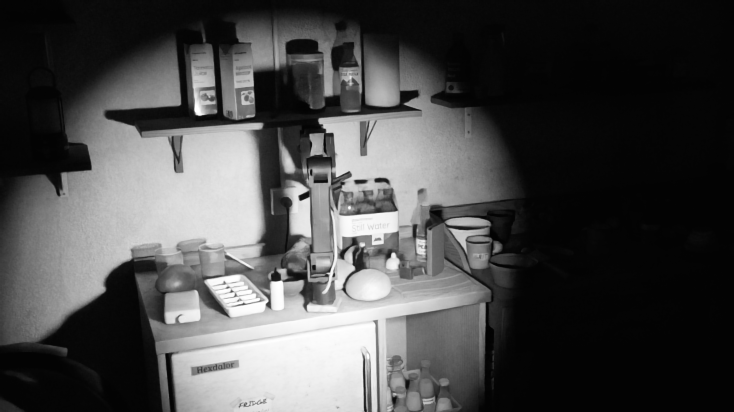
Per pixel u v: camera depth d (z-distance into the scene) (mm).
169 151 2621
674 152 3279
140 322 2712
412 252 2759
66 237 2574
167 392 2174
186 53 2493
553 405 2989
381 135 2847
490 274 2656
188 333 2151
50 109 2260
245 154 2703
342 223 2676
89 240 2599
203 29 2569
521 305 2524
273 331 2203
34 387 2645
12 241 2522
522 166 3061
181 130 2394
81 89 2490
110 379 2724
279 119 2512
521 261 2624
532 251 2873
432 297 2360
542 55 2942
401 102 2844
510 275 2509
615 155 3187
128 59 2519
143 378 2758
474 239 2755
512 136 3019
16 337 2592
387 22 2763
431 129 2906
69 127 2503
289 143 2744
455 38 2772
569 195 3114
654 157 3252
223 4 2572
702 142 3316
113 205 2601
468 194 3014
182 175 2652
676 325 3486
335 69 2740
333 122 2542
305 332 2274
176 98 2590
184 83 2587
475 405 2539
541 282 2576
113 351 2706
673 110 3232
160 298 2399
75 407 2706
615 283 2571
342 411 2356
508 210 3040
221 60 2472
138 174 2606
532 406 2779
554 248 2841
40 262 2564
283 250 2821
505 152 3025
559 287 2530
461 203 3013
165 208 2658
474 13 2858
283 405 2289
